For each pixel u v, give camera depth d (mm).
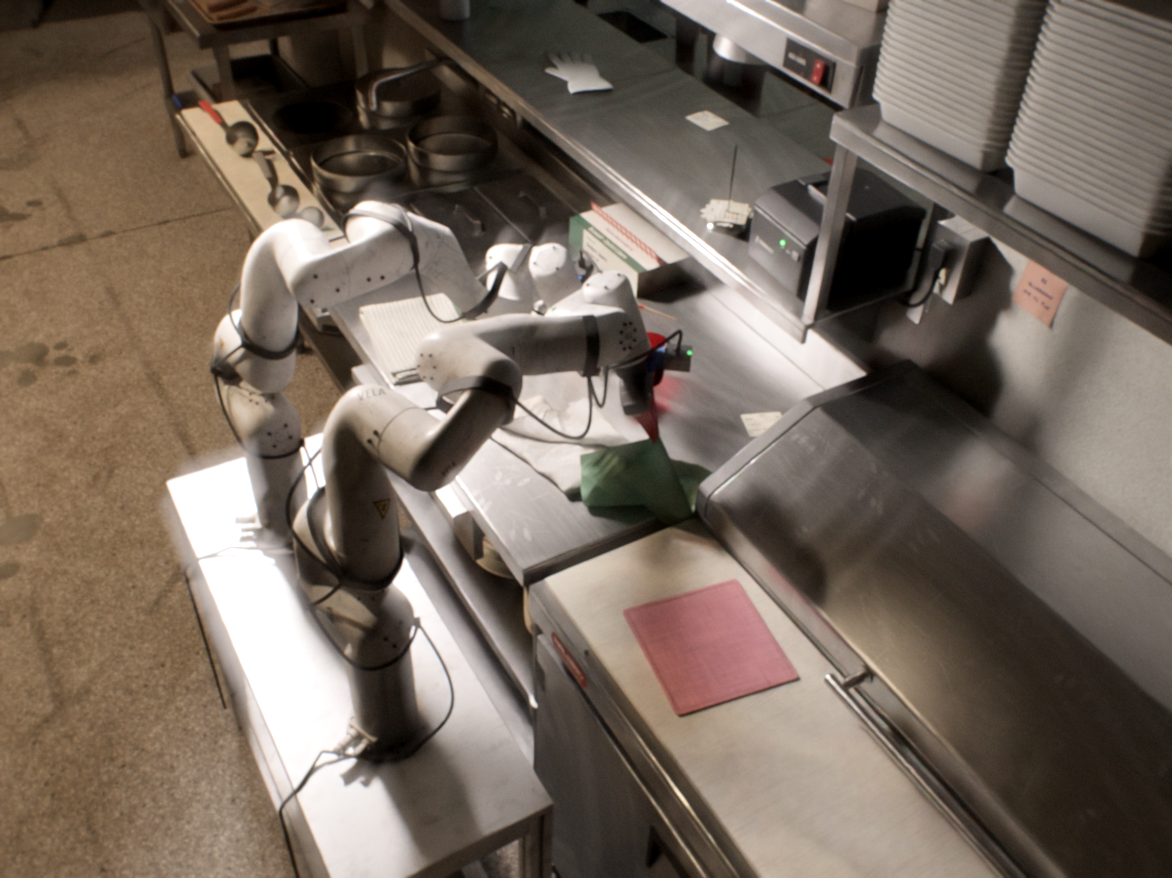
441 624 1840
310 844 2176
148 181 4529
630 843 1716
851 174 1642
